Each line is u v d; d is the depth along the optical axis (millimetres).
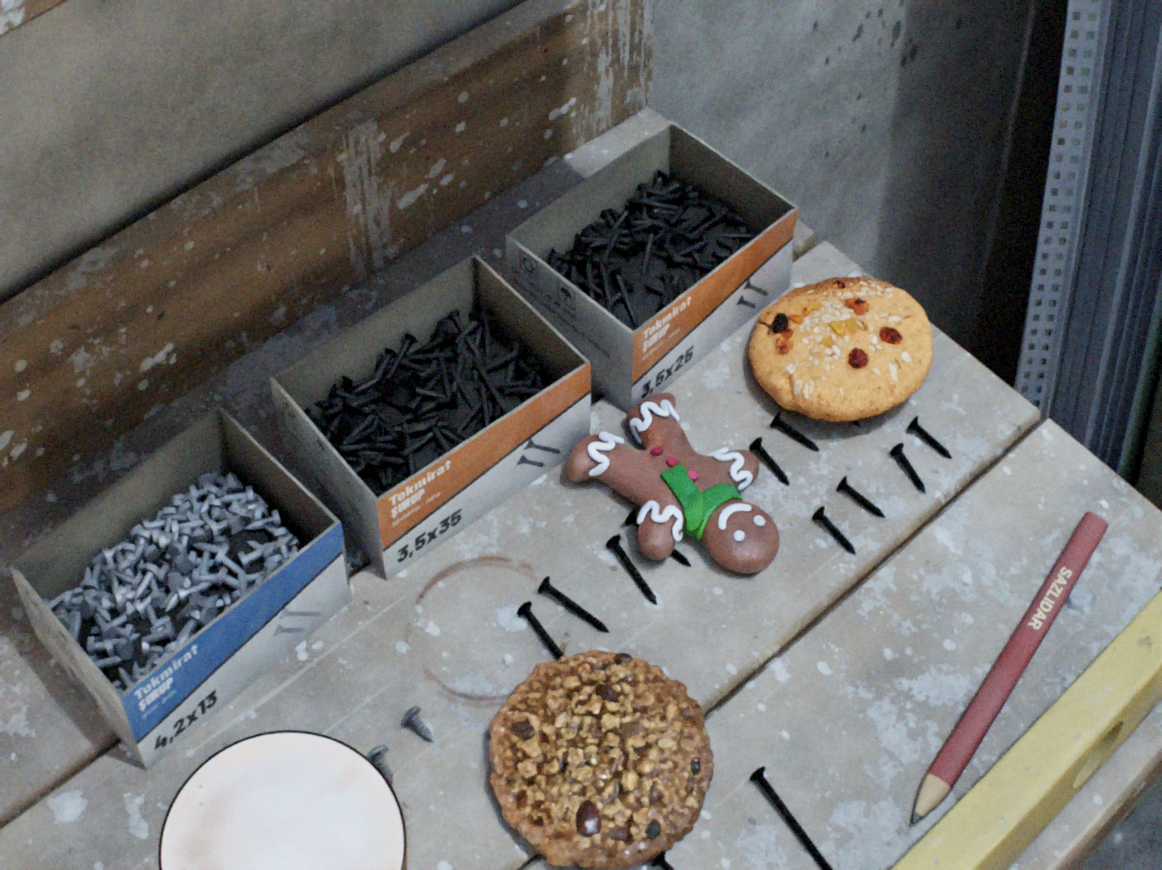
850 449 755
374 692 677
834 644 690
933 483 743
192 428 699
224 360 783
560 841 624
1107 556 716
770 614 700
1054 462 750
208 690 657
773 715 669
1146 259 1144
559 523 730
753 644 691
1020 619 696
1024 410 769
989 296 1476
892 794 646
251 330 784
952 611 699
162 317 737
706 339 782
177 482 709
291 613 675
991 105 1268
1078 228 1038
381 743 662
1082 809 639
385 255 823
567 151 878
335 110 764
